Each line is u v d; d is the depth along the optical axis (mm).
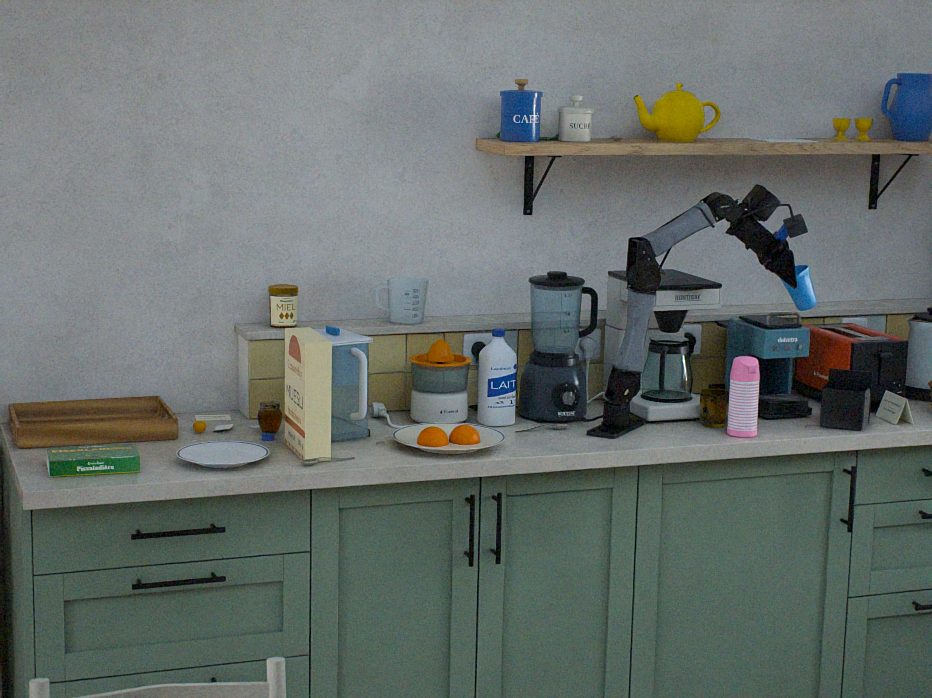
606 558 3915
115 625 3539
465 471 3676
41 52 3825
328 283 4157
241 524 3585
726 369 4321
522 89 4113
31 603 3461
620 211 4394
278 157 4056
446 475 3662
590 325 4122
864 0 4526
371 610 3734
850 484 4055
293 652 3680
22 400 3954
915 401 4403
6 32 3791
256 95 4010
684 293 4034
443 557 3771
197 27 3933
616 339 4216
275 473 3536
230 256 4060
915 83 4460
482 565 3799
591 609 3926
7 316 3906
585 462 3773
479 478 3757
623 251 4418
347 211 4140
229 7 3950
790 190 4556
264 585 3637
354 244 4162
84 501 3398
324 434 3633
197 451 3662
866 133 4479
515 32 4204
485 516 3779
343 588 3701
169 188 3980
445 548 3768
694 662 4051
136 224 3969
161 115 3942
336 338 3808
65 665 3510
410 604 3764
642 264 3901
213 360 4093
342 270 4164
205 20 3937
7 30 3791
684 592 4005
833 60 4528
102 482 3437
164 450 3711
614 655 3961
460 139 4206
